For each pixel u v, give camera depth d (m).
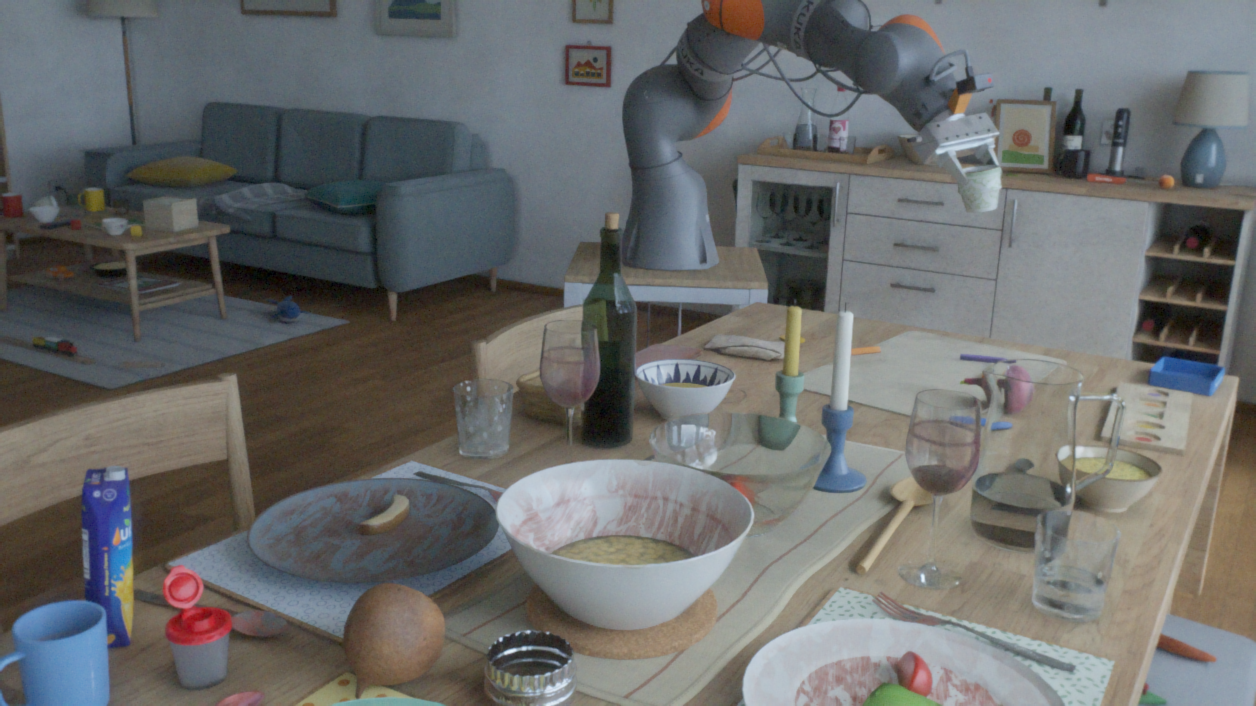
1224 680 1.584
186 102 6.793
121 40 6.890
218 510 3.153
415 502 1.357
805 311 2.375
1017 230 4.041
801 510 1.396
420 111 5.891
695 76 2.384
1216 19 3.976
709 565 1.037
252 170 6.152
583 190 5.483
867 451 1.596
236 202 5.487
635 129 2.534
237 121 6.198
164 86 6.862
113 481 1.026
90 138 6.822
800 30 2.049
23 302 5.275
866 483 1.484
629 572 1.005
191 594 1.018
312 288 5.721
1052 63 4.280
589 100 5.355
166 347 4.633
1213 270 4.140
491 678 0.977
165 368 4.362
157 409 1.631
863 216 4.322
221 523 3.074
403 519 1.312
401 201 4.951
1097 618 1.160
